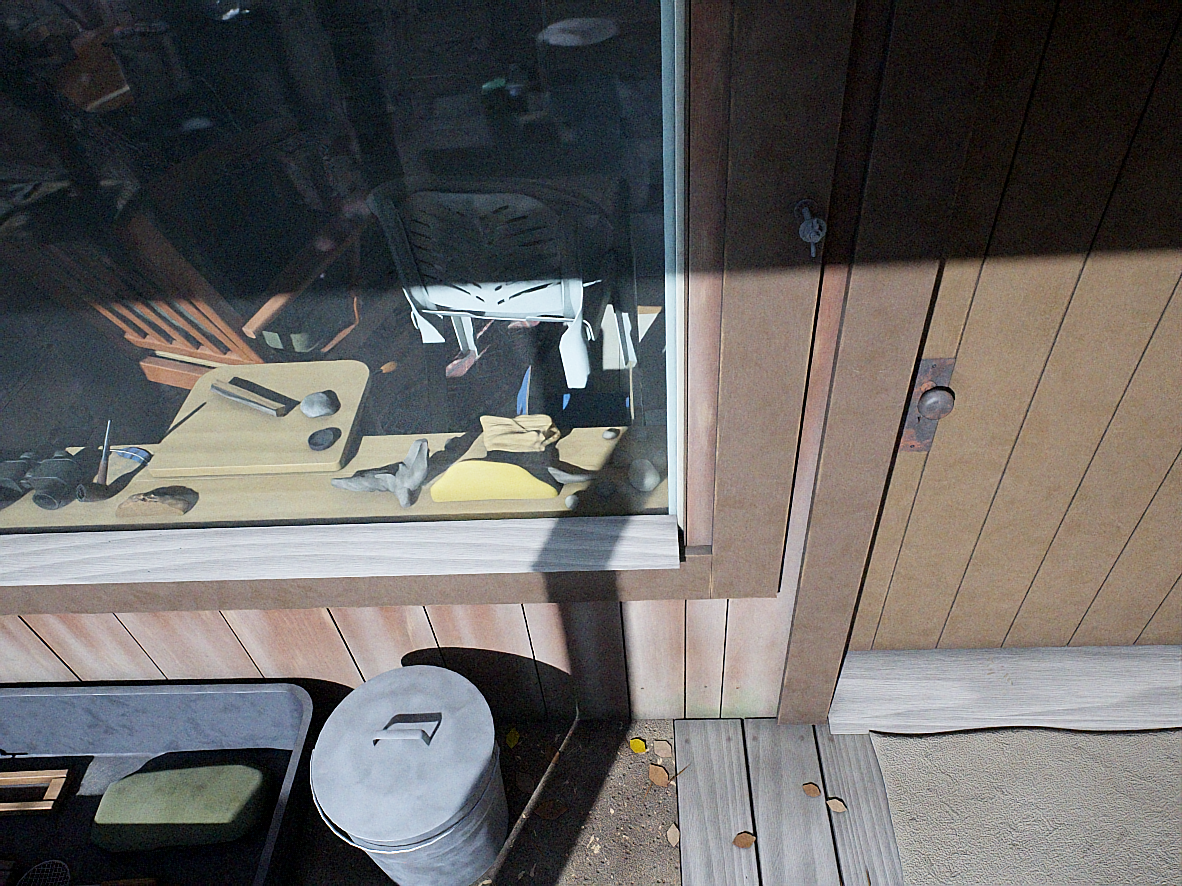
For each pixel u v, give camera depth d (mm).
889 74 789
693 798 1583
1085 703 1656
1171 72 935
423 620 1483
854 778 1588
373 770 1324
